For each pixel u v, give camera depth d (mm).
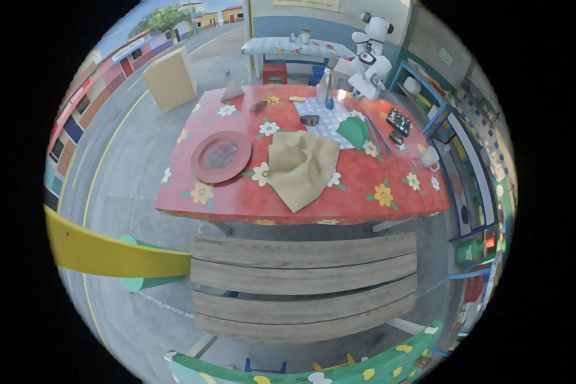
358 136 487
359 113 623
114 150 1559
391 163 512
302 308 563
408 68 1333
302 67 2253
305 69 2213
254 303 572
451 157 1294
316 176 456
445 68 891
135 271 311
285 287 607
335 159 495
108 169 1398
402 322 475
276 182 450
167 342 624
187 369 175
